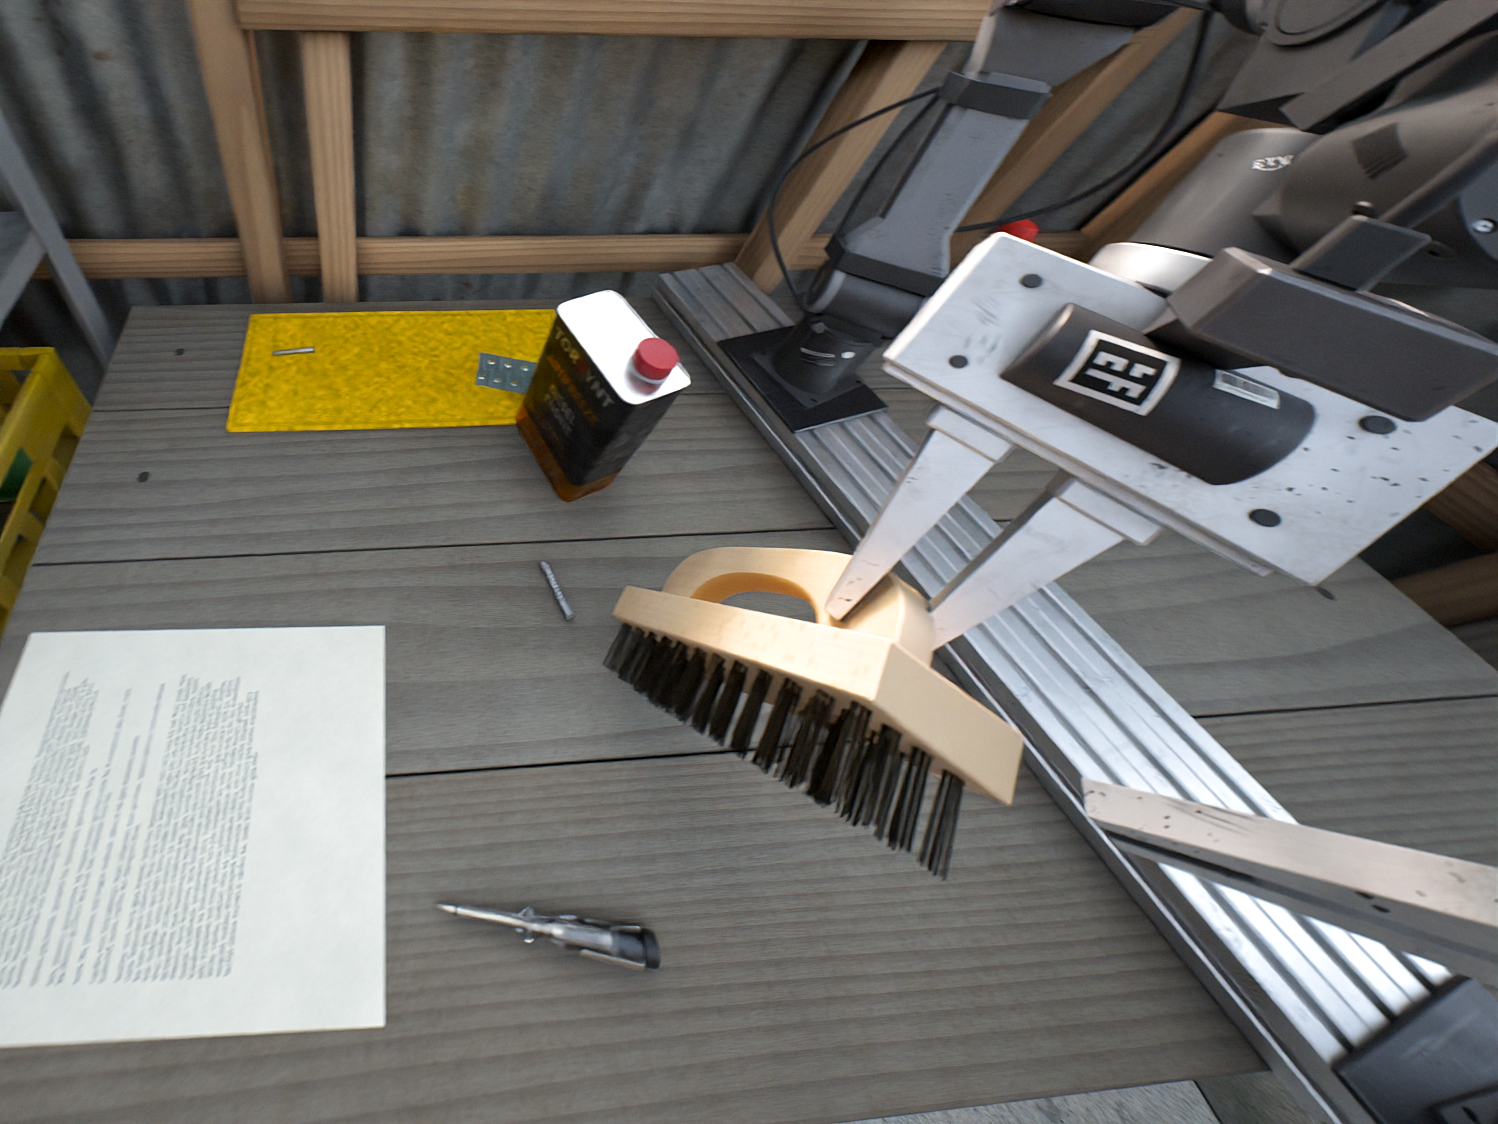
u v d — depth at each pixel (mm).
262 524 541
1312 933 350
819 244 817
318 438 609
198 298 868
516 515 556
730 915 370
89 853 379
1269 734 451
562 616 493
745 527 556
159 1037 327
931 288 509
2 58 591
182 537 529
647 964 345
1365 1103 299
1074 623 471
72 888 367
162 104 636
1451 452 179
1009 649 452
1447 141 154
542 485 580
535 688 455
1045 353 223
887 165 761
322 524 543
